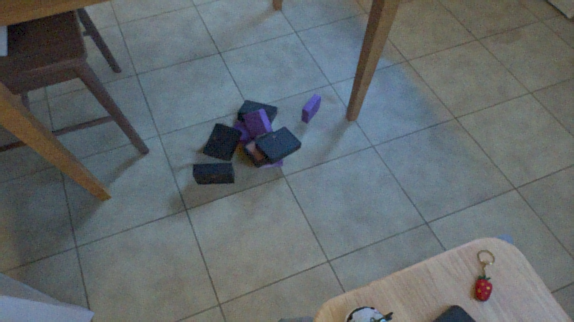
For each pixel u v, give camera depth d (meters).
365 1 1.576
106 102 0.951
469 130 1.257
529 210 1.117
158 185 1.151
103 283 1.007
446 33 1.484
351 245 1.061
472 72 1.384
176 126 1.260
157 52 1.427
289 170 1.179
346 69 1.390
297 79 1.366
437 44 1.454
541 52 1.437
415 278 0.580
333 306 0.559
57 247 1.054
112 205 1.118
